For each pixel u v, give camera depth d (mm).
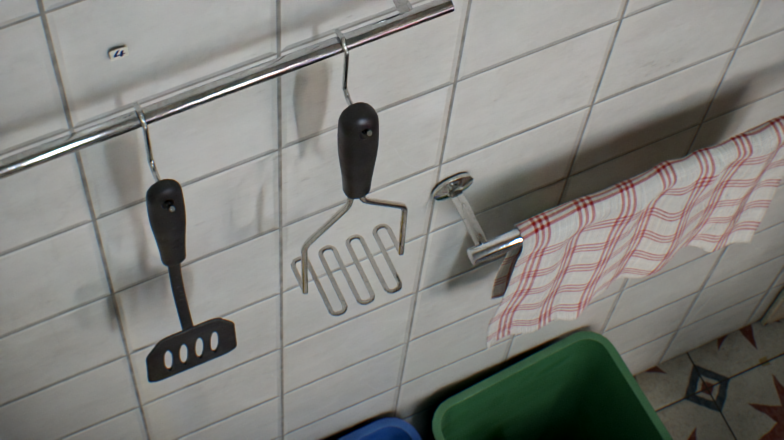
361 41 1086
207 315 1495
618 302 2061
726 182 1561
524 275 1519
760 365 2454
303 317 1609
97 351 1453
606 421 2154
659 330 2274
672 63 1470
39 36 993
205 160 1230
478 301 1809
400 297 1684
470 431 2144
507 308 1590
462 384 2067
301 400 1832
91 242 1263
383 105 1284
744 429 2404
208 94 1060
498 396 2082
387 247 1548
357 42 1085
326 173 1345
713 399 2425
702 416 2411
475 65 1295
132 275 1348
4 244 1203
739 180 1561
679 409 2415
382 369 1866
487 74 1319
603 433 2180
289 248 1446
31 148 1036
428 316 1777
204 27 1068
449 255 1642
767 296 2382
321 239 1460
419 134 1360
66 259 1269
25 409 1495
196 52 1090
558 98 1424
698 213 1589
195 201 1282
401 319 1746
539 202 1626
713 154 1495
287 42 1133
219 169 1253
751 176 1555
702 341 2444
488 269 1731
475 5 1208
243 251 1407
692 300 2213
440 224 1558
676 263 2026
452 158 1434
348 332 1706
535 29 1287
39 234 1214
